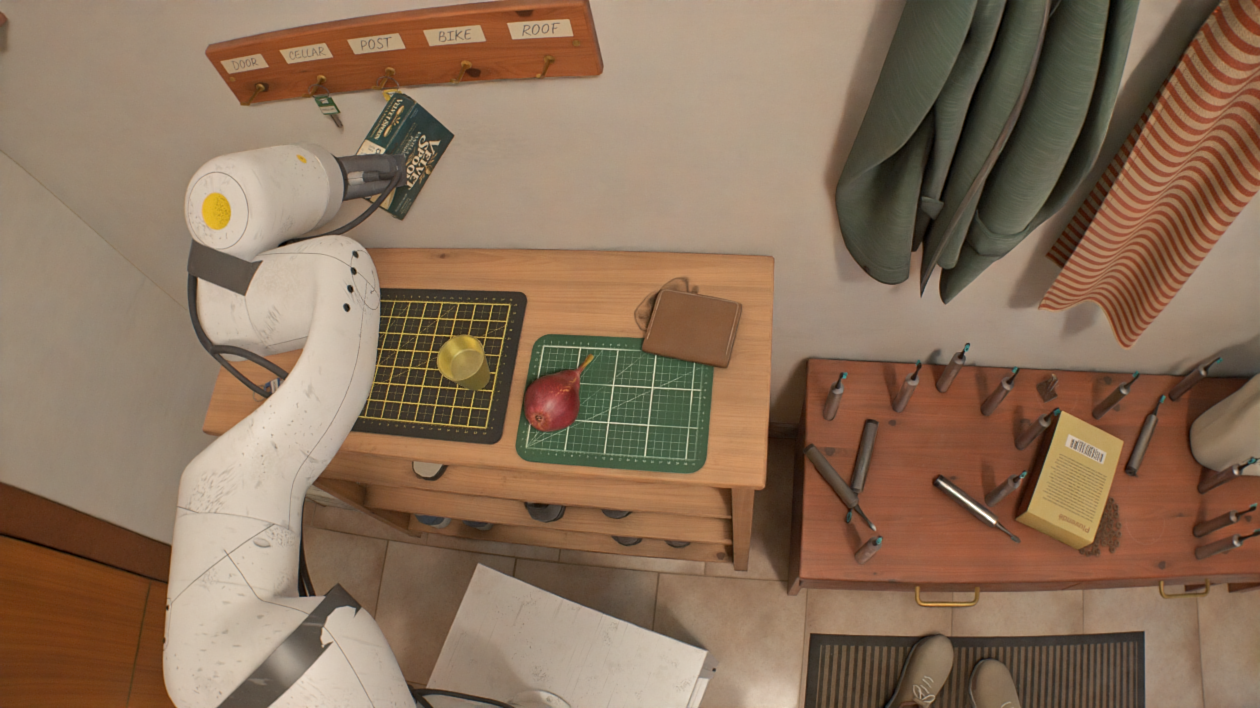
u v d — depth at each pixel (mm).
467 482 1192
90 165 960
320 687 335
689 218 983
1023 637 1443
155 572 1322
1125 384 1061
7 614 947
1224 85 499
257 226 459
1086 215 799
